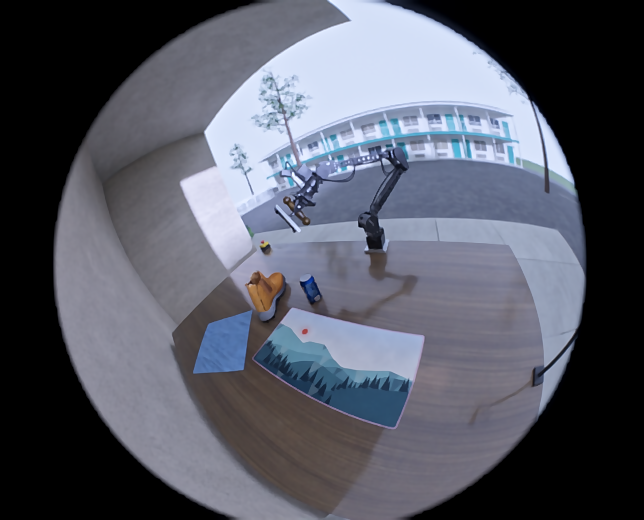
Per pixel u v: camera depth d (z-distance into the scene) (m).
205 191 1.813
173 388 0.368
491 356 0.240
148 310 0.816
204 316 0.891
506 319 0.280
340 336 0.527
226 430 0.295
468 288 0.458
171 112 0.659
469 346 0.309
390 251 0.823
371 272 0.744
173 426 0.167
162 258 1.415
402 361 0.379
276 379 0.454
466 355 0.295
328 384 0.398
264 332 0.649
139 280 1.054
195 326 0.829
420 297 0.533
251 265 1.274
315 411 0.338
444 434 0.157
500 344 0.243
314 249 1.124
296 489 0.122
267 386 0.436
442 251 0.672
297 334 0.591
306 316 0.654
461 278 0.507
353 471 0.161
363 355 0.442
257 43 0.353
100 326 0.145
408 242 0.831
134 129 0.408
